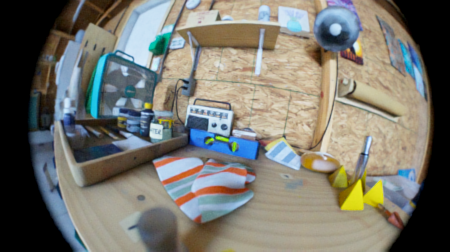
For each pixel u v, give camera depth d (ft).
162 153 0.677
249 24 1.240
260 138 1.860
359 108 1.431
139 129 0.993
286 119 1.755
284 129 1.768
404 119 0.954
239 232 0.261
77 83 1.700
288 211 0.359
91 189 0.203
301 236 0.230
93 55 2.143
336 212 0.305
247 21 1.214
